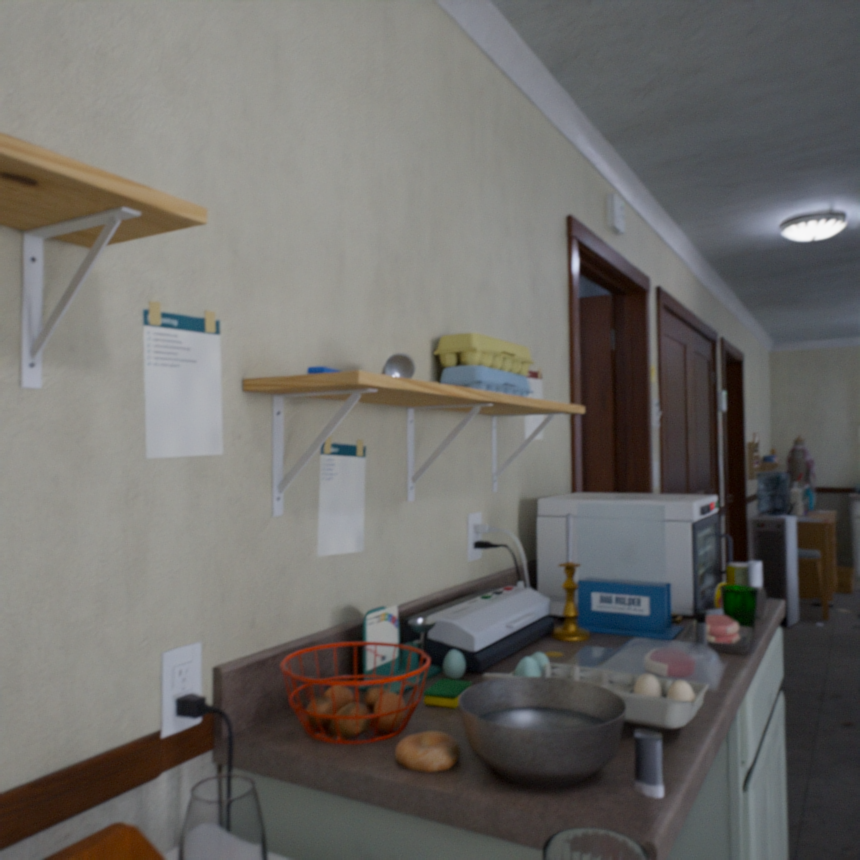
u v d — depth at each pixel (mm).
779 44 2096
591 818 848
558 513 2026
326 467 1355
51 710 890
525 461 2157
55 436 904
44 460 891
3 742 840
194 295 1098
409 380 1188
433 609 1562
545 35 2041
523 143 2206
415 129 1665
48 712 887
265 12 1248
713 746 1088
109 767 942
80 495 930
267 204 1240
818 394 7742
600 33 2034
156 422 1031
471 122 1910
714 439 4937
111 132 983
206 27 1133
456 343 1654
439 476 1718
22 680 861
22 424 869
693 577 1852
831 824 2695
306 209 1327
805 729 3616
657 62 2187
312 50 1354
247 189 1200
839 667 4645
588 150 2688
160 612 1031
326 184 1380
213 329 1126
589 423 3417
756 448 6588
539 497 2243
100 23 973
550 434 2335
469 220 1885
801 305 5861
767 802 1691
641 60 2176
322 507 1342
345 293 1422
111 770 944
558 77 2270
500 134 2064
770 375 7969
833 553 6715
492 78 2028
